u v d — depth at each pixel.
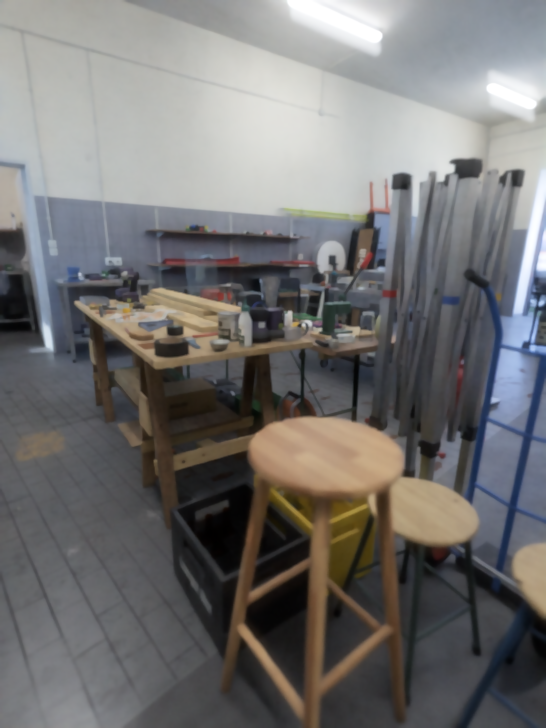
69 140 4.239
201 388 2.145
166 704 1.045
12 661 1.151
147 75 4.491
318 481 0.711
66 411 2.952
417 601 1.024
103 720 1.009
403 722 1.014
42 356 4.499
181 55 4.631
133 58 4.379
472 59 5.320
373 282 4.023
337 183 6.286
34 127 4.054
